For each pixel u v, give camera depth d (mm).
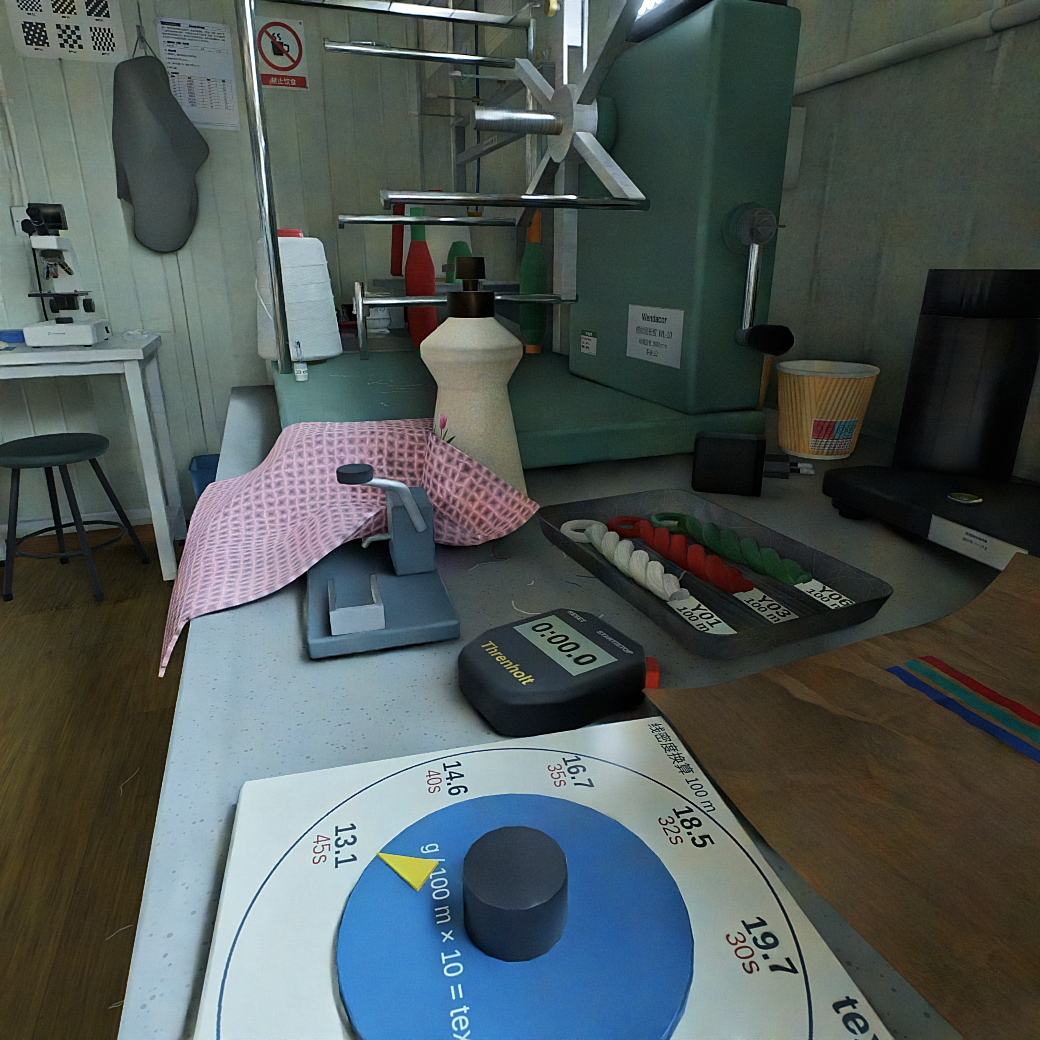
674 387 631
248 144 2334
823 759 256
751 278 570
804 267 838
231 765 256
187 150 2153
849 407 631
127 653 1864
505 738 270
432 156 2399
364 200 2506
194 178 2279
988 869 209
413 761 238
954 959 182
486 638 302
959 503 431
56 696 1679
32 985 1005
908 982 176
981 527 395
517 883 166
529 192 776
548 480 593
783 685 298
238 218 2391
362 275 2581
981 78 615
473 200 535
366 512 439
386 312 1838
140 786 1388
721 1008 159
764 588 392
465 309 444
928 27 656
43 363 1945
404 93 2444
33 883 1171
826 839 220
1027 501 438
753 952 171
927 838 220
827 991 162
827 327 815
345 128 2416
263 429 778
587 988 159
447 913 177
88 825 1292
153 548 2555
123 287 2339
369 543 385
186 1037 166
